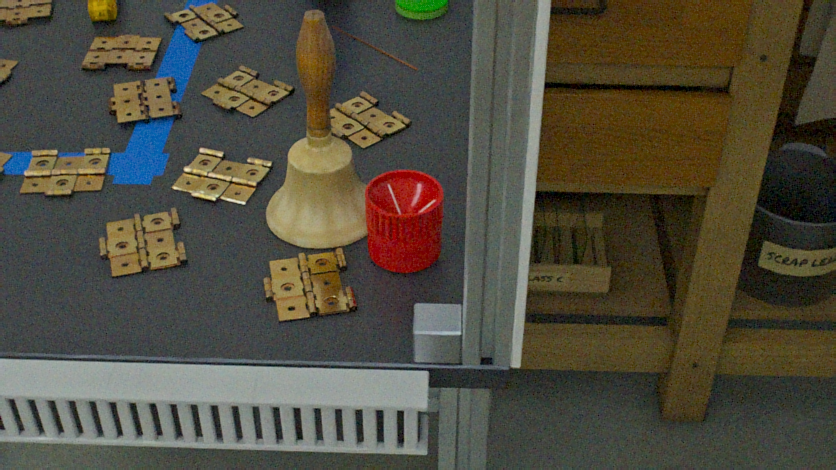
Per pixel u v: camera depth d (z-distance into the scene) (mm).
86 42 991
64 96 920
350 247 767
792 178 1836
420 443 686
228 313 715
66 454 1764
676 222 1930
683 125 1445
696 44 1369
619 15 1349
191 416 672
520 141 572
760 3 1341
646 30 1360
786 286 1734
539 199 1981
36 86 933
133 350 688
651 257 1856
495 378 683
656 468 1744
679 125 1445
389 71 951
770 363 1747
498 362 674
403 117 885
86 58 958
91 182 824
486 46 538
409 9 1020
